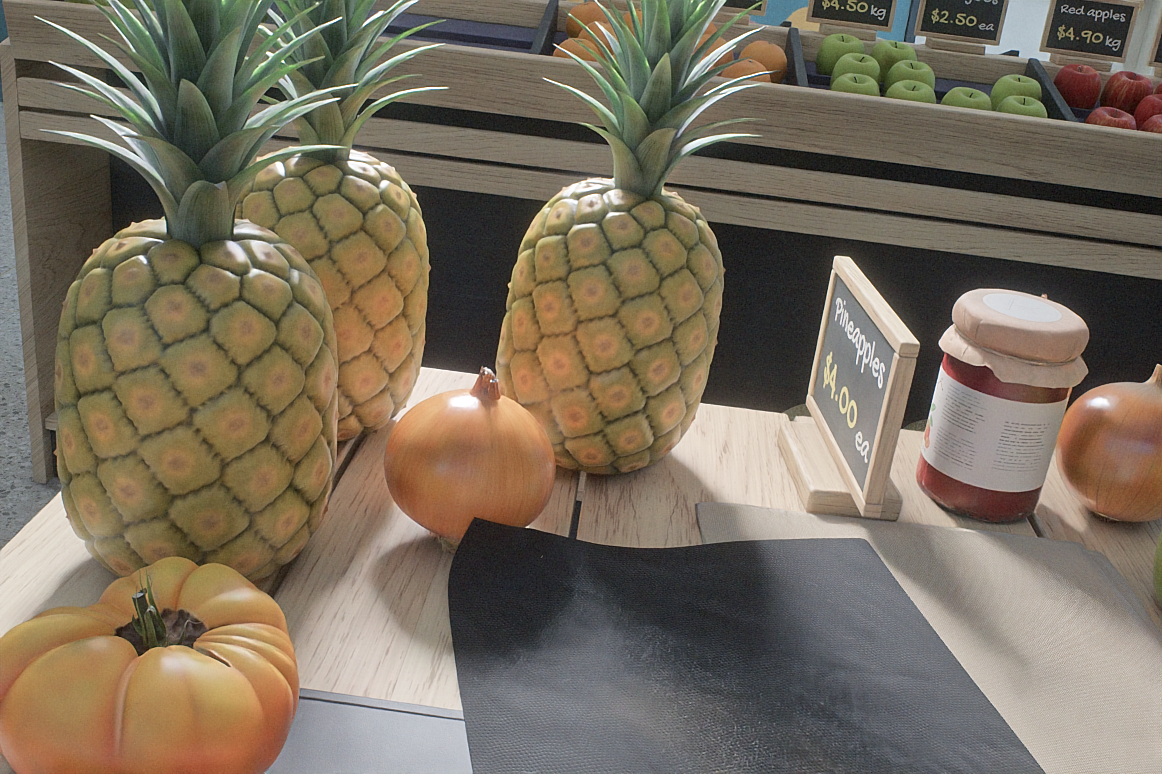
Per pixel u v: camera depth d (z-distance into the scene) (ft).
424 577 1.753
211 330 1.443
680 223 1.951
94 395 1.464
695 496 2.082
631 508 2.017
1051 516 2.153
